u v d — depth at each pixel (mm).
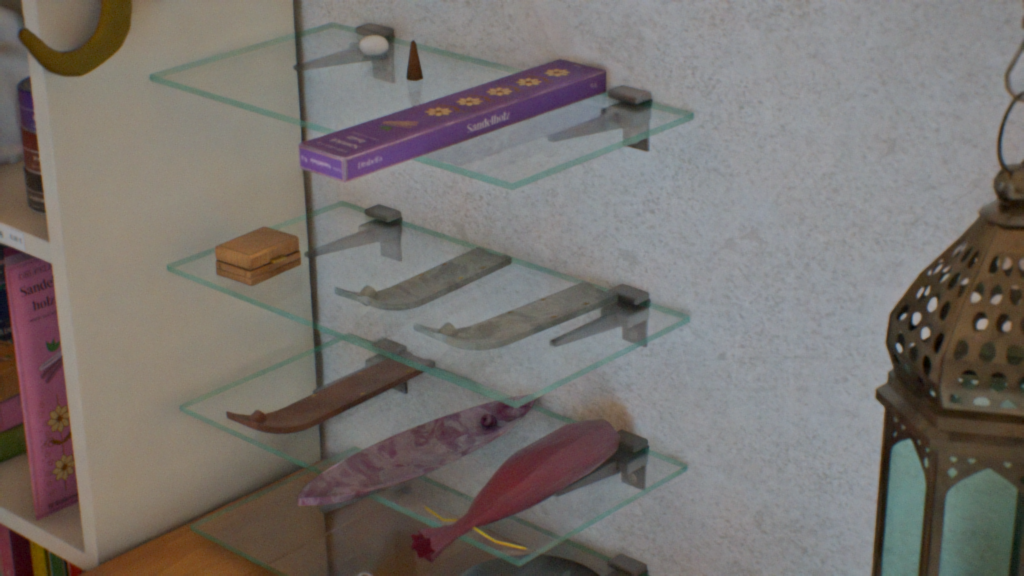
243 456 1775
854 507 1450
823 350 1426
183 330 1686
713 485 1540
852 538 1460
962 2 1265
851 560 1467
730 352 1487
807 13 1348
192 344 1697
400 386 1758
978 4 1258
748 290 1457
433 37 1602
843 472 1447
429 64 1576
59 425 1743
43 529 1745
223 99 1492
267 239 1586
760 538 1523
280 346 1774
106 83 1563
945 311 1216
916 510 1412
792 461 1477
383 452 1553
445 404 1728
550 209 1570
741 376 1486
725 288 1471
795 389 1455
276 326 1764
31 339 1698
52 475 1753
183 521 1742
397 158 1343
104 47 1522
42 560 1875
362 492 1486
